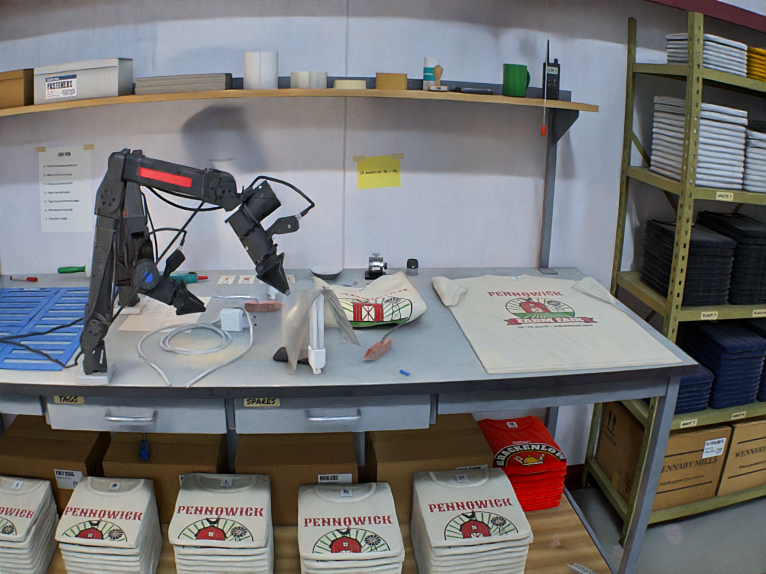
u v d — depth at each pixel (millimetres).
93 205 2062
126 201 1520
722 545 2144
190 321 1699
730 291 2033
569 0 2078
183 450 2008
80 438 2006
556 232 2311
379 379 1418
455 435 2177
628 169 2221
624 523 2211
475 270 2236
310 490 1899
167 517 1975
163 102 2004
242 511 1709
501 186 2237
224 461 2155
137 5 1898
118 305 1738
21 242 2054
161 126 2025
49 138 1972
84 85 1699
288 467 1976
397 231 2233
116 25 1905
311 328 1410
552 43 2116
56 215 2049
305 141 2108
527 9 2072
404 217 2223
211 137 2060
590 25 2112
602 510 2443
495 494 1863
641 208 2331
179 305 1500
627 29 2130
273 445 2079
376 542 1681
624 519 2220
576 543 1953
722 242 1950
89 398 1360
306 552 1628
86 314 1286
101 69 1696
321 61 2041
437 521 1741
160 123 2022
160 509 1964
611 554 2178
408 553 1929
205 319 1719
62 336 1544
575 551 1914
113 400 1369
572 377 1461
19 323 1608
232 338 1603
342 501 1848
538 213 2282
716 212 2382
